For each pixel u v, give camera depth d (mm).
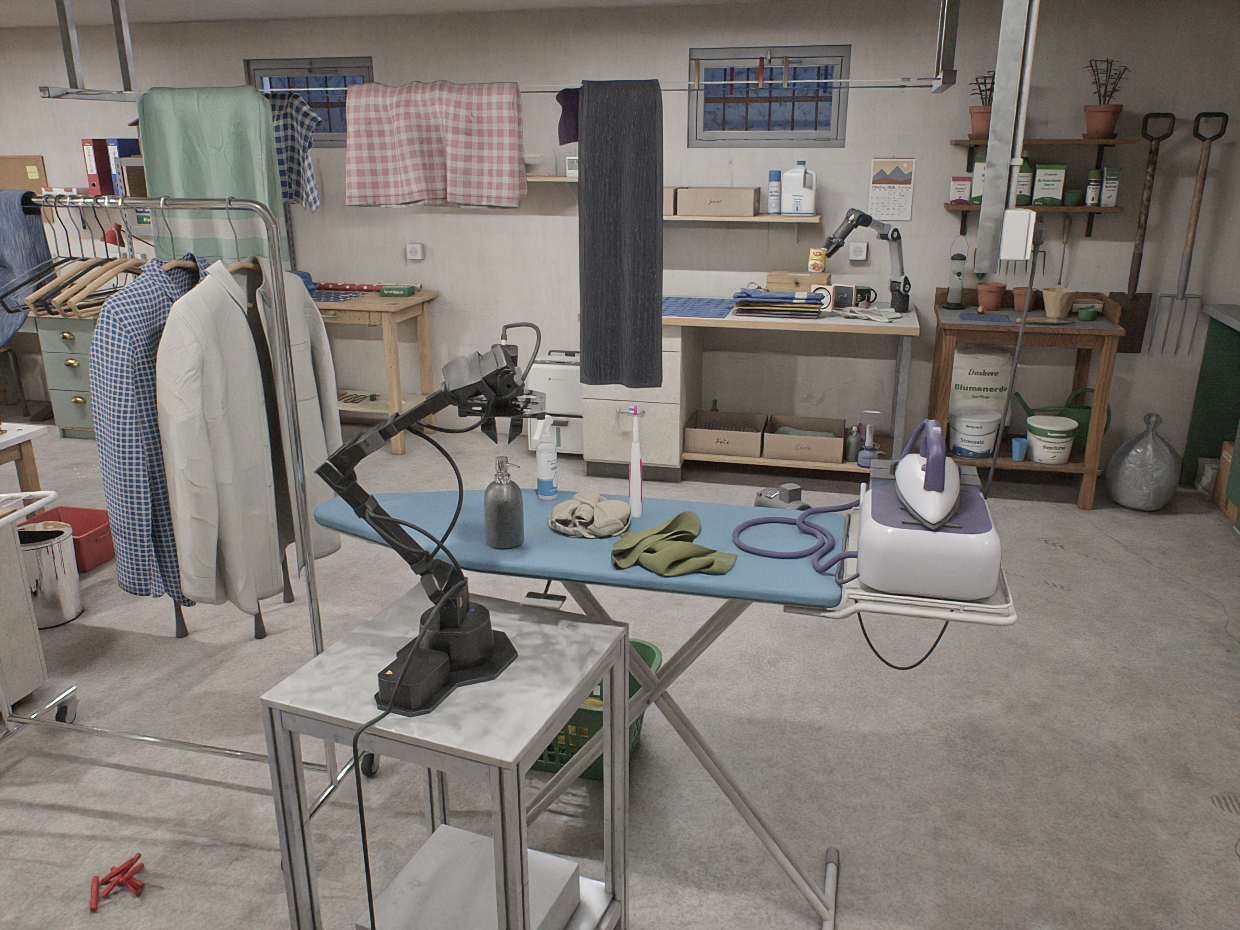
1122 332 4311
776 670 3219
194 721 2946
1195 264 4659
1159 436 4532
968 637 3428
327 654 1781
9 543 2909
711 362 5380
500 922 1583
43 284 2267
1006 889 2278
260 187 2808
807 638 3424
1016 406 5058
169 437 1987
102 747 2821
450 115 2581
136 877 2323
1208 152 4435
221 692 3100
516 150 2578
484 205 2668
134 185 5642
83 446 5597
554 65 5102
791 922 2184
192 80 5620
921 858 2377
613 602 3694
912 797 2597
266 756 2525
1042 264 4823
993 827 2483
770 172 4867
